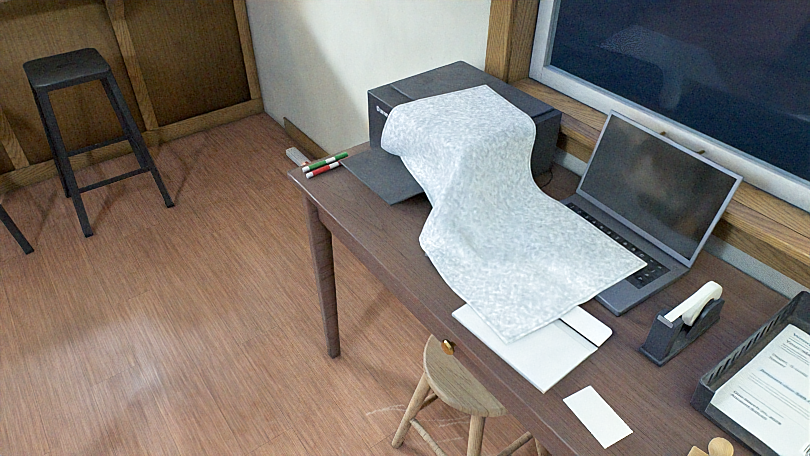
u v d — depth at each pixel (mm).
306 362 1940
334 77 2428
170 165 2859
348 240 1435
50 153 2725
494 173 1320
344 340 2012
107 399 1830
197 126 3085
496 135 1297
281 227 2488
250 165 2858
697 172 1150
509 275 1187
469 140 1278
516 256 1243
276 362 1940
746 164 1218
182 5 2732
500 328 1081
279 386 1867
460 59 1721
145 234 2452
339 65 2352
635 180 1263
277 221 2519
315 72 2558
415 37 1861
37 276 2257
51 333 2037
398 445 1691
